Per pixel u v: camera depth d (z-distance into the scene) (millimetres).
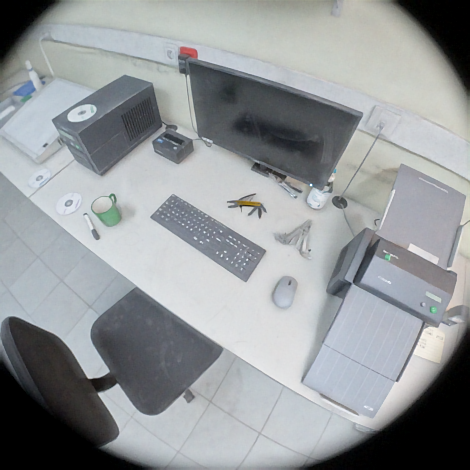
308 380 597
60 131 884
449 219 636
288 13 617
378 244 598
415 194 676
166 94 1133
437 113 582
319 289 761
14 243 1617
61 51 1314
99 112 882
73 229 870
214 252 816
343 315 632
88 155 909
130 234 864
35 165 1063
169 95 1127
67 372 592
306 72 719
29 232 1676
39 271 1507
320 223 905
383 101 642
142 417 1081
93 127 861
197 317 707
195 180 1018
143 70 1091
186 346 892
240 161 1088
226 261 794
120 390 1149
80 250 1609
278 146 769
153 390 802
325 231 885
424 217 652
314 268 802
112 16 932
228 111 770
